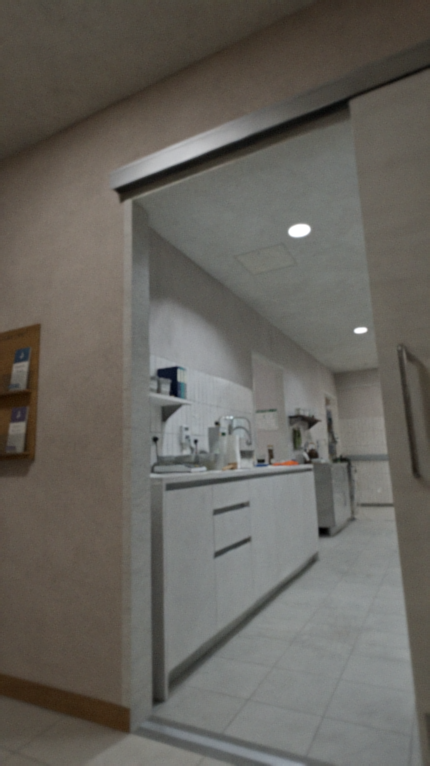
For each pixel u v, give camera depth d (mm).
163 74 1927
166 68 1898
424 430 1208
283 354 5793
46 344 2029
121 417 1762
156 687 1748
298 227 3236
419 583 1158
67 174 2148
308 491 3929
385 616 2548
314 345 6635
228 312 4281
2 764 1390
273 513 3058
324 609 2705
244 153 1681
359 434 8438
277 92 1660
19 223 2262
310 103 1513
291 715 1598
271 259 3736
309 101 1516
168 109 1905
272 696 1731
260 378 6483
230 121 1659
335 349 6928
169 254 3368
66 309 2004
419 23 1446
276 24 1711
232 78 1770
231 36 1766
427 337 1241
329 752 1389
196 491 2134
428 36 1426
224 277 4070
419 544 1172
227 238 3362
